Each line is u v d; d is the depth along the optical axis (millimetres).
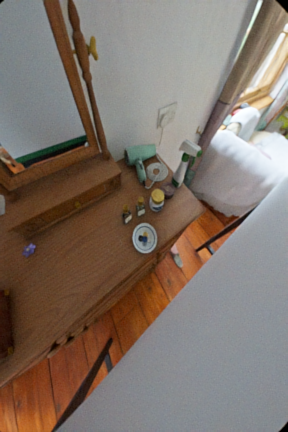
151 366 179
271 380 70
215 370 102
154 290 1174
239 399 75
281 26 620
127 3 351
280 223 228
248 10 573
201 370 112
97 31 352
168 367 149
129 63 443
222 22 544
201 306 204
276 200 378
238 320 124
